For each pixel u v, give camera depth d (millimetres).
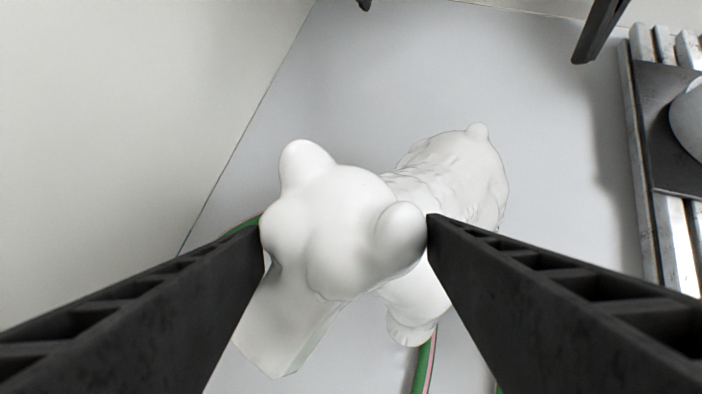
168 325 57
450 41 497
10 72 177
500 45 492
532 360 51
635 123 402
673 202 324
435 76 464
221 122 372
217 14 325
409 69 471
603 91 447
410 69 471
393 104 441
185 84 305
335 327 314
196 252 82
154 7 254
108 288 58
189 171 338
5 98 177
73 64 207
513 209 368
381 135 418
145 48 255
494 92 449
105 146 241
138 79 255
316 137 418
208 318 72
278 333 103
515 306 56
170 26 273
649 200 353
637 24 448
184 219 348
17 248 199
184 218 348
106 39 224
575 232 355
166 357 55
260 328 105
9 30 172
